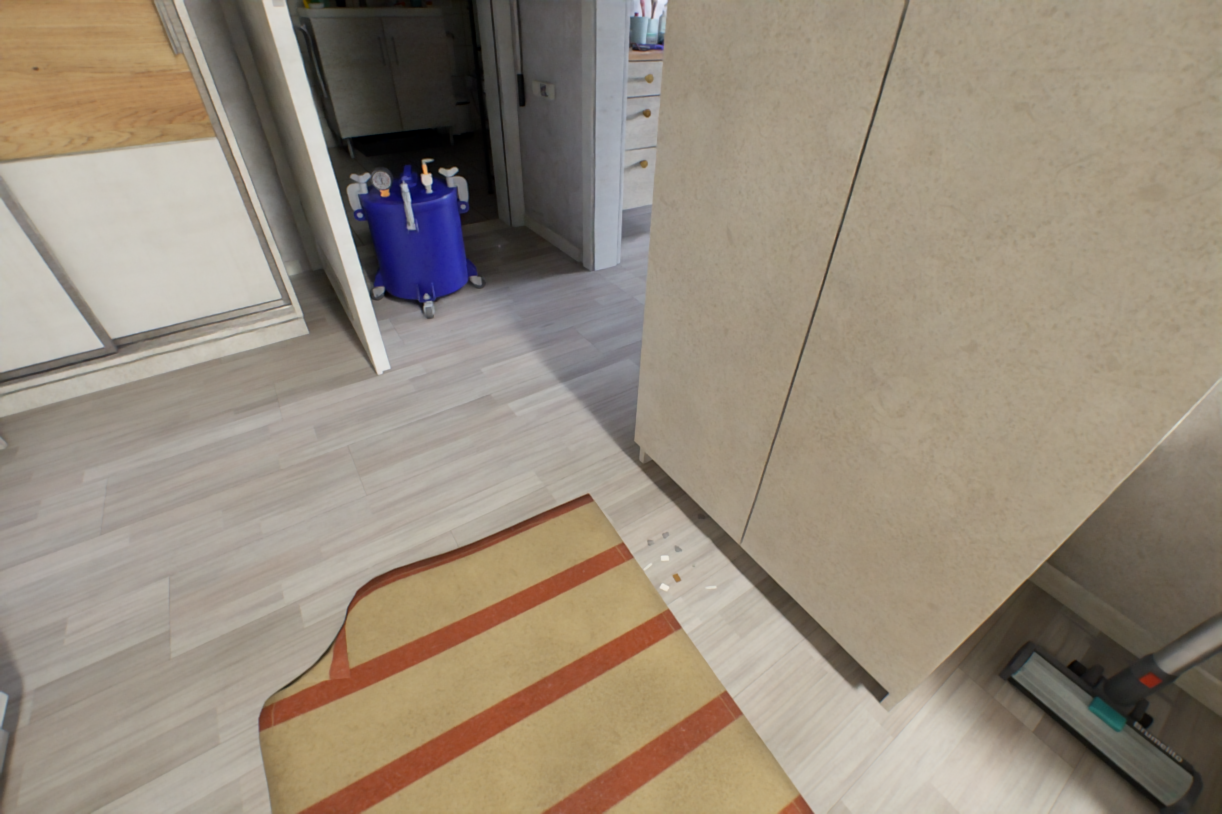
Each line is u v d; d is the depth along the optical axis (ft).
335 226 3.963
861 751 2.534
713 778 2.426
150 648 2.819
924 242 1.675
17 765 2.352
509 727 2.579
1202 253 1.148
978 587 1.929
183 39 3.758
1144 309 1.268
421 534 3.502
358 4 10.686
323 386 4.749
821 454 2.386
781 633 3.020
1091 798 2.377
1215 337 1.176
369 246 7.317
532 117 6.793
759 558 3.086
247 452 4.054
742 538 3.191
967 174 1.501
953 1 1.377
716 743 2.546
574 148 6.208
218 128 4.163
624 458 4.130
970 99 1.427
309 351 5.195
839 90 1.732
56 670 2.701
